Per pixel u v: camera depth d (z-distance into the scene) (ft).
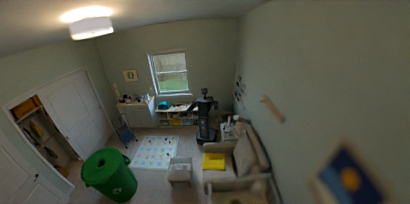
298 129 2.816
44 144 5.774
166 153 8.668
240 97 8.420
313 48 2.158
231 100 11.056
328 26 1.659
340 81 1.591
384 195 0.558
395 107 0.672
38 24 1.880
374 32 0.853
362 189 0.925
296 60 2.789
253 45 5.630
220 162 6.220
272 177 4.008
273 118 4.184
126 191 5.361
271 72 4.189
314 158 2.163
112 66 9.803
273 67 4.017
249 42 6.116
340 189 1.325
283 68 3.423
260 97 5.299
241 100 8.398
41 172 3.932
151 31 8.441
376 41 0.856
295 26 2.609
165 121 11.006
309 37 2.217
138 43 8.871
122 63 9.667
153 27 8.303
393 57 0.656
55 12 1.778
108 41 8.752
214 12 5.802
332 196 1.446
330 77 1.809
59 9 1.741
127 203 5.433
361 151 1.125
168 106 10.588
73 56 6.774
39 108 5.267
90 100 8.533
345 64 1.453
